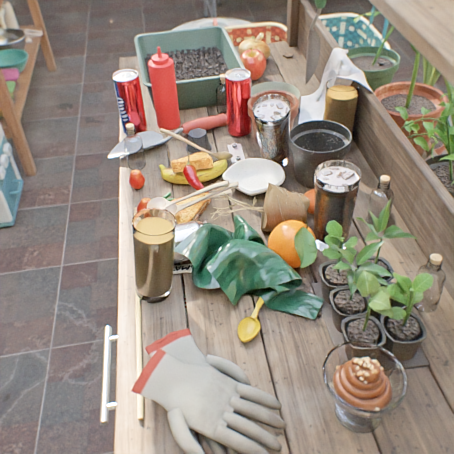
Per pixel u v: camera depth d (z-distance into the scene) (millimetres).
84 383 1785
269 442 690
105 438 1643
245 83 1185
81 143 2889
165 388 726
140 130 1279
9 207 2365
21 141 2555
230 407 717
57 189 2589
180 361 757
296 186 1122
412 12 599
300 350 817
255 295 902
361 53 1634
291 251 895
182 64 1515
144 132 1263
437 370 785
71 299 2060
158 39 1546
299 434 721
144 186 1145
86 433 1658
